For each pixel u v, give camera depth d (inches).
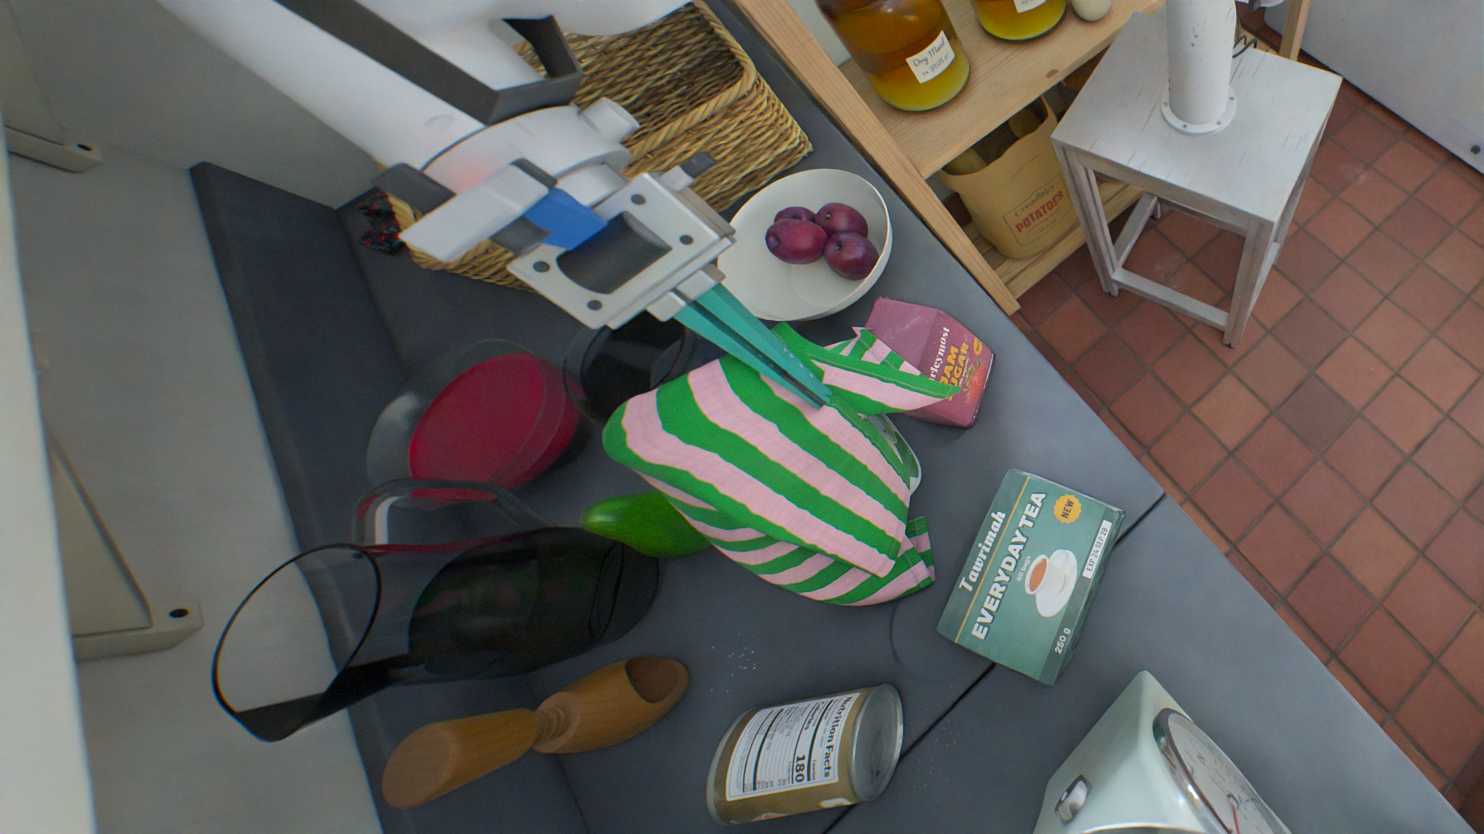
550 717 15.31
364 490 19.53
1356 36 60.55
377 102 9.18
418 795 12.63
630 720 16.74
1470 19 49.94
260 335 20.47
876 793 16.55
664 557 18.80
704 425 12.93
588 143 10.93
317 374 21.06
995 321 23.49
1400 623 46.72
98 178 20.67
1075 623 16.66
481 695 17.99
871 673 18.96
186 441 17.35
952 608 16.97
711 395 13.17
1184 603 19.29
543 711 15.35
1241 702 18.17
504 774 17.03
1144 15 38.09
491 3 9.44
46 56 19.87
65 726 6.76
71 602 12.22
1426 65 56.49
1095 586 18.40
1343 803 17.10
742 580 20.23
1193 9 26.56
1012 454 21.43
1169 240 61.05
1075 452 21.35
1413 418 52.83
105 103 21.28
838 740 15.89
